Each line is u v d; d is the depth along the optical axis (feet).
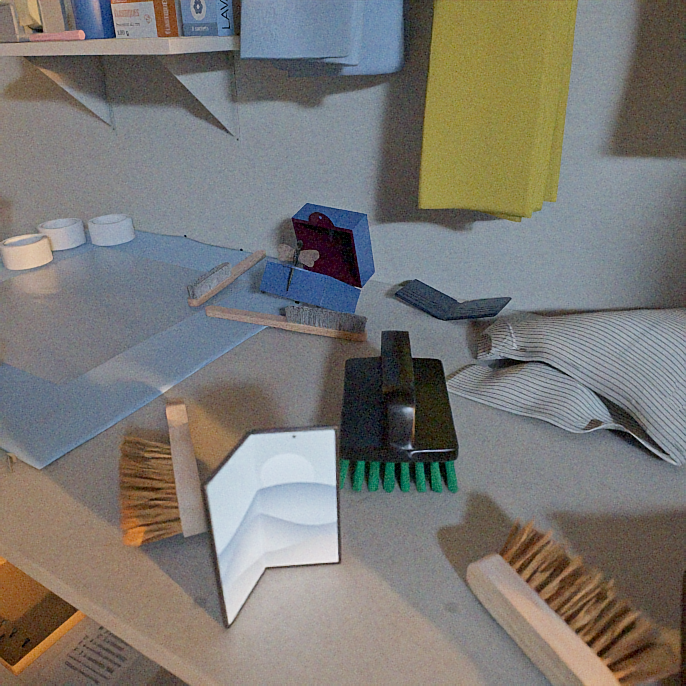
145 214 4.935
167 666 1.680
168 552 1.964
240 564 1.718
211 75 3.814
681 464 2.230
